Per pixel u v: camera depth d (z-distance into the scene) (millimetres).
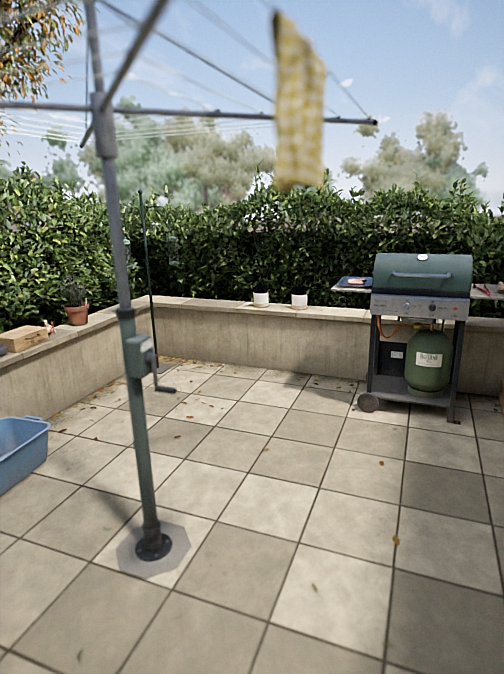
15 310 3486
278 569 1826
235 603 1679
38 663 1482
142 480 1811
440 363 2908
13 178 3474
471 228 3400
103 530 2066
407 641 1521
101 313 3771
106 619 1628
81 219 3773
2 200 3160
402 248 3748
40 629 1596
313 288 4003
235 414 3128
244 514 2145
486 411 3077
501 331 3120
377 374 3444
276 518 2113
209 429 2937
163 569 1834
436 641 1518
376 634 1546
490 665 1437
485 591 1704
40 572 1841
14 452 2348
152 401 3357
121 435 2888
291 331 3741
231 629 1578
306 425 2954
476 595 1687
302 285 3715
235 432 2892
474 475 2393
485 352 3228
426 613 1620
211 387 3579
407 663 1450
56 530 2074
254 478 2418
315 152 945
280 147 798
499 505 2162
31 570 1852
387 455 2593
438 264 2731
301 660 1467
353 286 2959
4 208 3130
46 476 2484
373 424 2943
